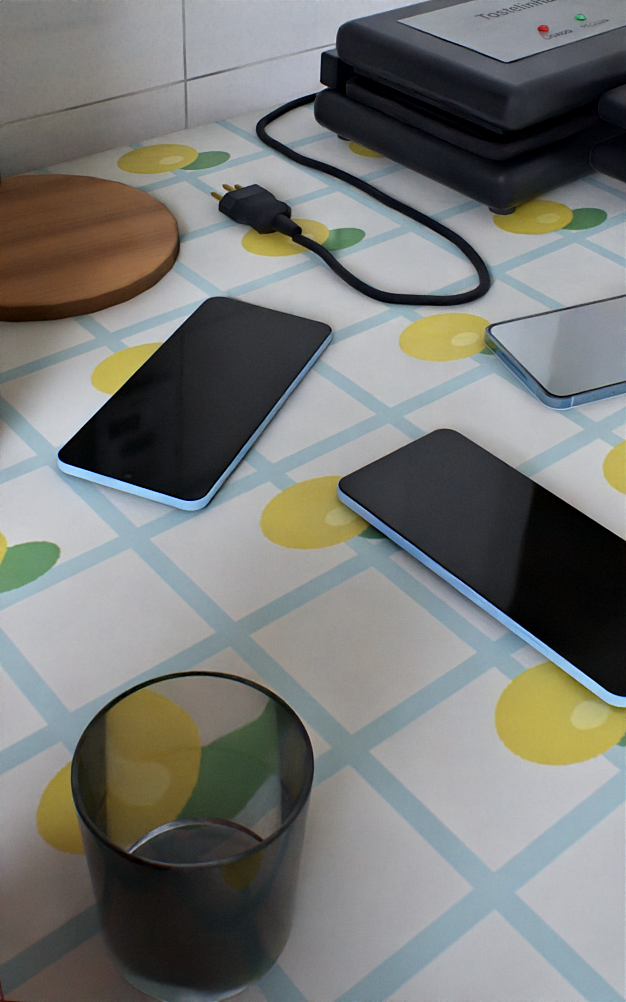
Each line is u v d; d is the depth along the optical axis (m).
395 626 0.507
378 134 0.861
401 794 0.439
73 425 0.612
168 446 0.588
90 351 0.668
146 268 0.723
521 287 0.745
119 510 0.561
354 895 0.406
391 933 0.395
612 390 0.648
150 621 0.504
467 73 0.786
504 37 0.839
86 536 0.545
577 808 0.437
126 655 0.488
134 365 0.659
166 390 0.626
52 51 0.843
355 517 0.563
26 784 0.436
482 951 0.391
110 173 0.854
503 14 0.879
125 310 0.705
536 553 0.536
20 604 0.509
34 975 0.379
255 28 0.948
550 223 0.818
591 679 0.477
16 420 0.614
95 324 0.691
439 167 0.827
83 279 0.709
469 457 0.591
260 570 0.532
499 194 0.798
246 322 0.684
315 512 0.565
